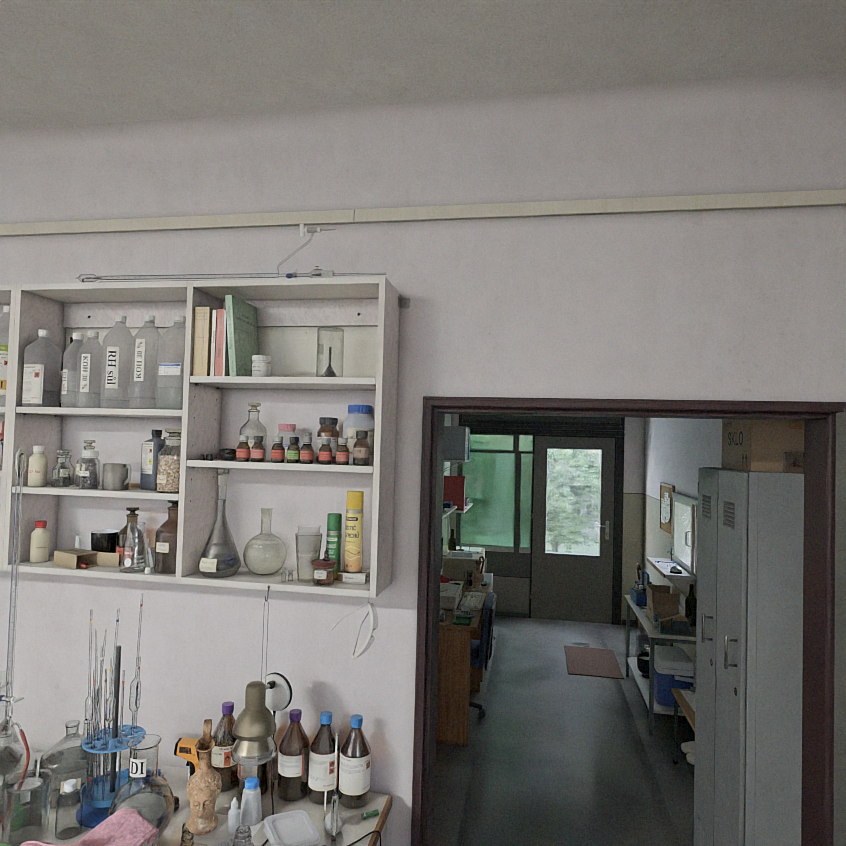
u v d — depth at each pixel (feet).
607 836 9.765
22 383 6.431
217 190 6.759
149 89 6.022
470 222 6.255
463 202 6.275
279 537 6.488
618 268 5.984
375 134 6.436
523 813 10.317
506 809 10.418
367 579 5.966
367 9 4.828
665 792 11.072
